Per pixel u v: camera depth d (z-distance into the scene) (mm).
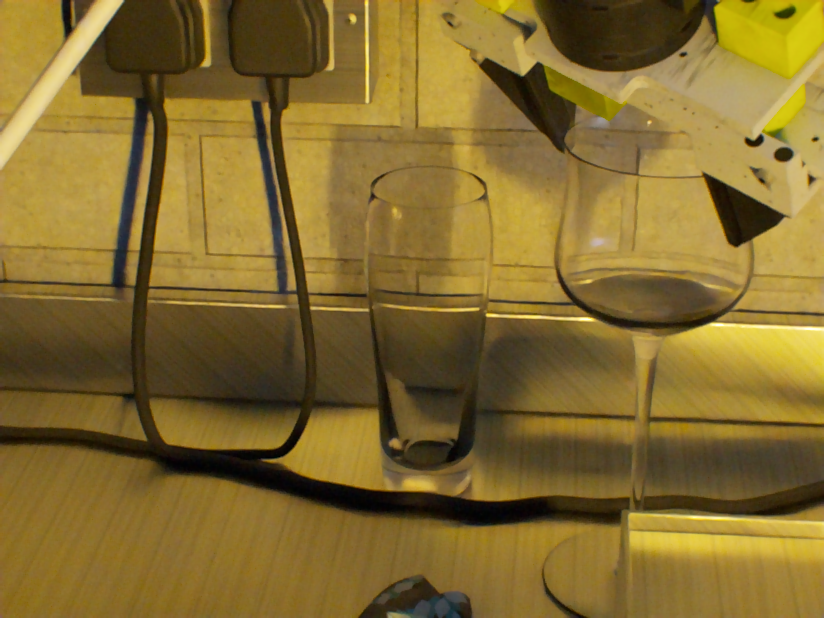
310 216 889
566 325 884
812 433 890
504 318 885
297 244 830
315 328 898
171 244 903
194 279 911
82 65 825
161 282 914
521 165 866
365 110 861
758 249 874
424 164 870
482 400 907
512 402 906
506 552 789
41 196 898
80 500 829
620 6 563
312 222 890
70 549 791
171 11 782
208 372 915
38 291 907
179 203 893
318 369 908
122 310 904
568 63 598
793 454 870
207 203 891
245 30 782
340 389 912
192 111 870
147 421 860
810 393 888
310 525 810
